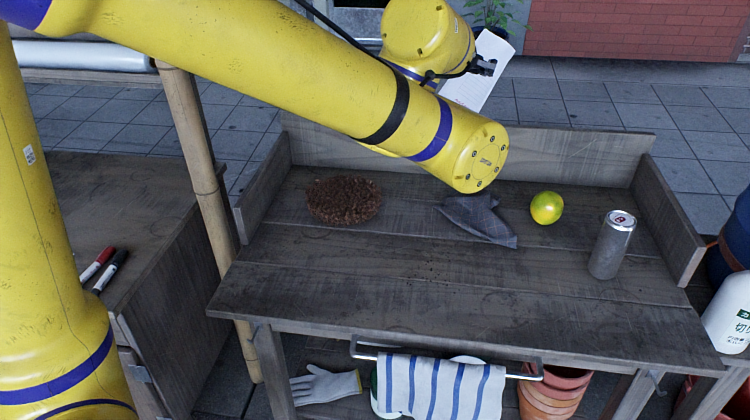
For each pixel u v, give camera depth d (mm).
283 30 389
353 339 945
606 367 909
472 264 1034
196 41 349
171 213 1233
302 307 944
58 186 1344
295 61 402
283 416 1209
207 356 1465
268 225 1155
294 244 1097
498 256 1053
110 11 310
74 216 1230
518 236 1105
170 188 1326
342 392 1316
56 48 1186
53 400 549
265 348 1039
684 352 845
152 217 1221
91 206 1264
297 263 1046
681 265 956
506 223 1131
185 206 1257
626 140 1171
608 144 1185
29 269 482
